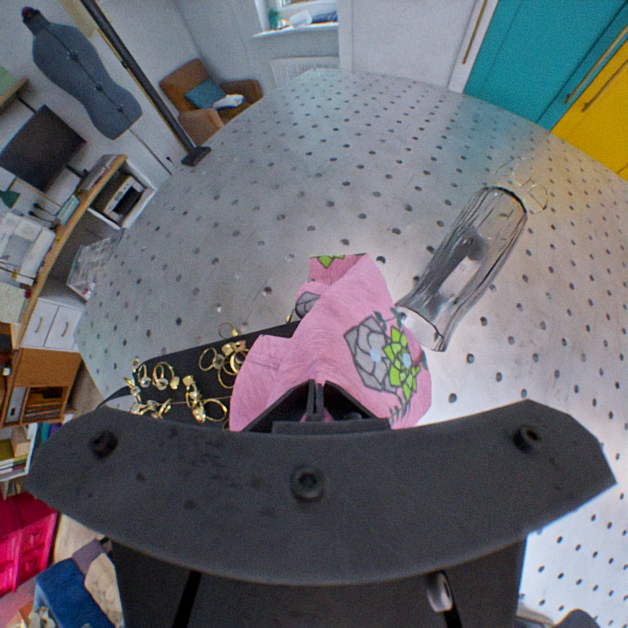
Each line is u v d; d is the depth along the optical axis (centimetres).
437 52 34.2
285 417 8.2
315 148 29.2
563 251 19.4
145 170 128.6
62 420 118.2
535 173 23.0
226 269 25.5
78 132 68.8
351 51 44.7
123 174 103.0
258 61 93.4
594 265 17.9
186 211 30.3
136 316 27.0
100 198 105.4
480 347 19.2
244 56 91.0
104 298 29.3
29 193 62.1
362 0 28.0
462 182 24.1
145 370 14.9
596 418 13.7
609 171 20.6
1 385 64.3
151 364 15.4
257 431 6.8
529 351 17.9
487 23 21.0
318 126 31.1
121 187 98.2
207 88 105.8
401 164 26.1
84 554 68.1
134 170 90.2
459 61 33.2
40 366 86.5
